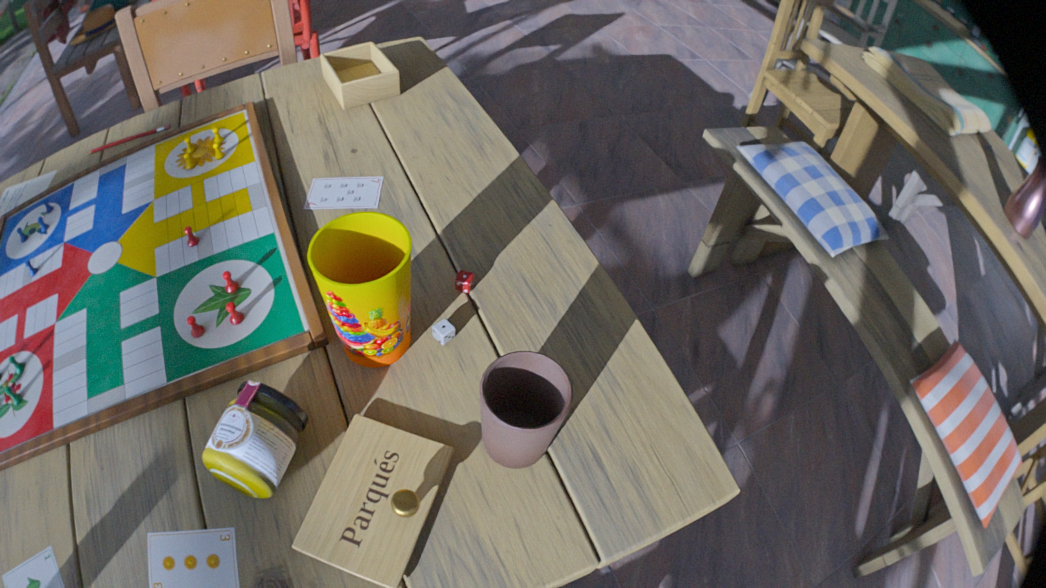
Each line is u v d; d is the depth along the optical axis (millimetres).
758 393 1356
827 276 1014
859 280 1002
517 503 439
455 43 2401
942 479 744
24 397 462
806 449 1259
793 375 1389
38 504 406
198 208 619
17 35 3743
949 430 738
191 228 569
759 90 1675
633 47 2483
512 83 2173
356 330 453
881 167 1482
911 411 828
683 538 1143
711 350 1431
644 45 2513
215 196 630
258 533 416
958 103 969
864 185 1540
